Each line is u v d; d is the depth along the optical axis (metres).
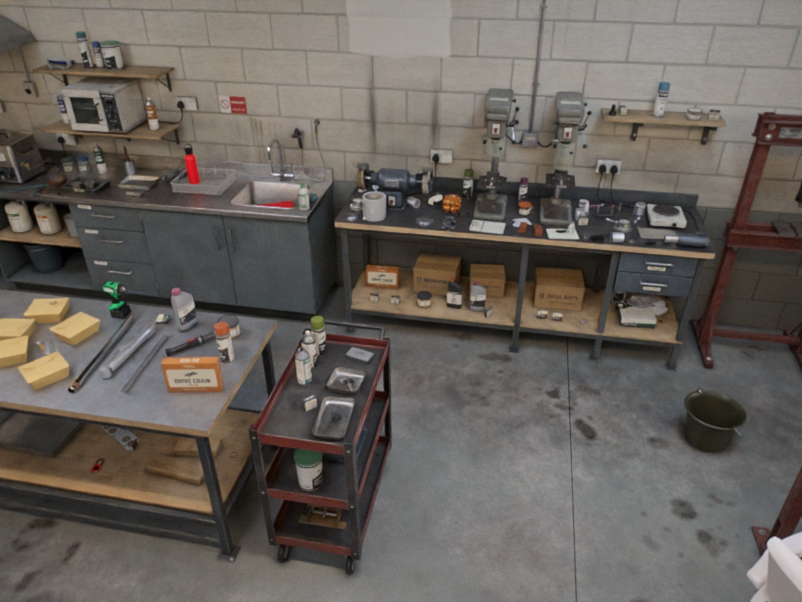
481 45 4.023
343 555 3.118
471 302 4.437
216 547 3.161
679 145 4.108
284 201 4.694
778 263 4.390
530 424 3.860
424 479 3.511
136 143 4.877
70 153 5.013
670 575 3.016
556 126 3.908
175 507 3.059
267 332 3.199
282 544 3.057
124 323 3.214
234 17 4.232
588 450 3.680
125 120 4.470
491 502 3.378
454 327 4.705
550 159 4.319
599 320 4.210
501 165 4.407
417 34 4.059
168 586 2.988
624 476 3.518
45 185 4.648
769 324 4.643
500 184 4.092
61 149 5.028
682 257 3.842
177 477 3.175
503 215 4.142
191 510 3.046
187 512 3.045
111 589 2.977
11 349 2.994
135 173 4.855
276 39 4.253
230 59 4.387
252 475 3.544
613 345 4.509
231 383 2.875
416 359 4.393
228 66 4.416
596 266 4.668
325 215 4.641
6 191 4.597
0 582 3.011
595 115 4.111
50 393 2.828
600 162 4.224
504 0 3.863
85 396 2.810
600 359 4.378
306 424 2.736
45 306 3.296
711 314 4.308
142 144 4.872
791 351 4.436
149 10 4.321
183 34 4.359
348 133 4.503
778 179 4.102
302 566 3.070
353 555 2.940
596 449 3.686
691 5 3.685
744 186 3.902
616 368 4.296
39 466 3.269
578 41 3.901
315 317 3.065
